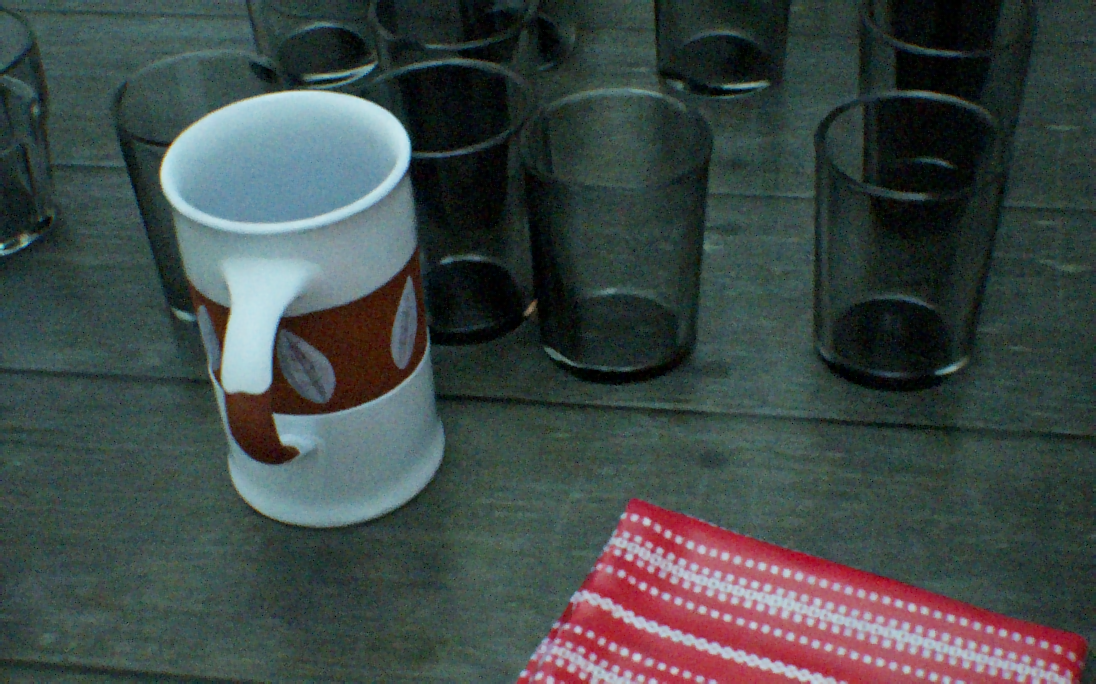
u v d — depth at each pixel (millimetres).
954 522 624
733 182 796
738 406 677
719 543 598
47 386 704
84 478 661
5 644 598
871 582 581
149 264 766
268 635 596
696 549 598
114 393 699
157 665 588
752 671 562
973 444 655
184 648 594
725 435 664
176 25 933
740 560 593
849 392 680
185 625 602
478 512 638
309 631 597
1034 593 596
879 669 560
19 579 622
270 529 636
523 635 592
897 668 559
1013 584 600
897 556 612
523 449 663
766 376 690
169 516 643
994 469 644
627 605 580
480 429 673
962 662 557
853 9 915
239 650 592
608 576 585
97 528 640
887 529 623
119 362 714
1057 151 804
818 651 567
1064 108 832
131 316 738
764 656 566
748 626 576
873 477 643
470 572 615
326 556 624
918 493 636
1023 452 650
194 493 652
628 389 687
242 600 609
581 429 671
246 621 602
